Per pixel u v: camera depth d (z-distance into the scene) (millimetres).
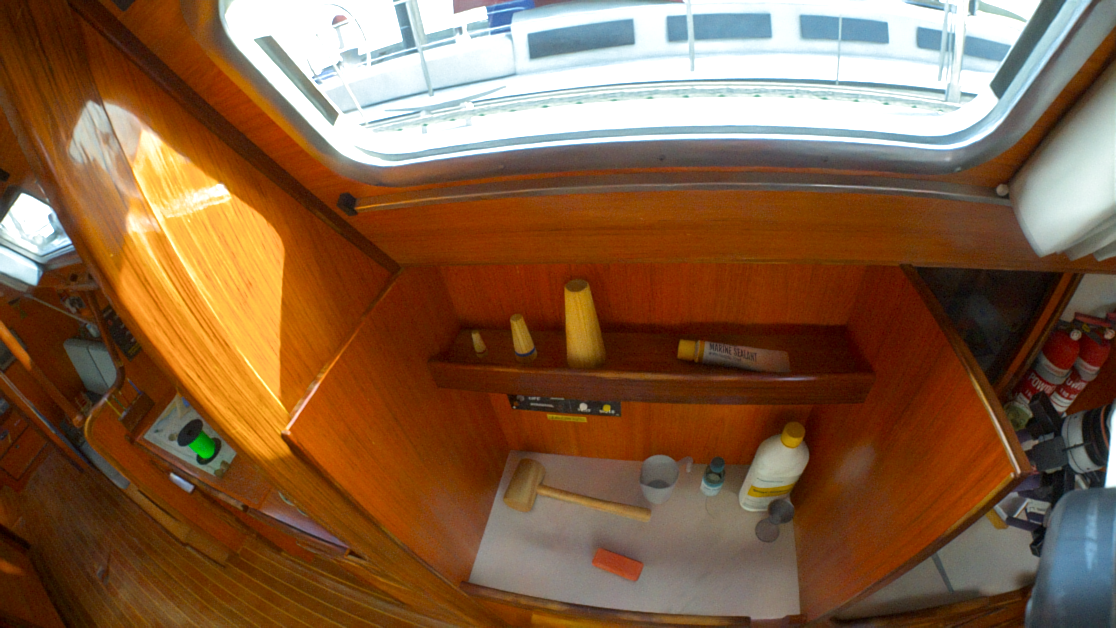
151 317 208
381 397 466
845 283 469
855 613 462
